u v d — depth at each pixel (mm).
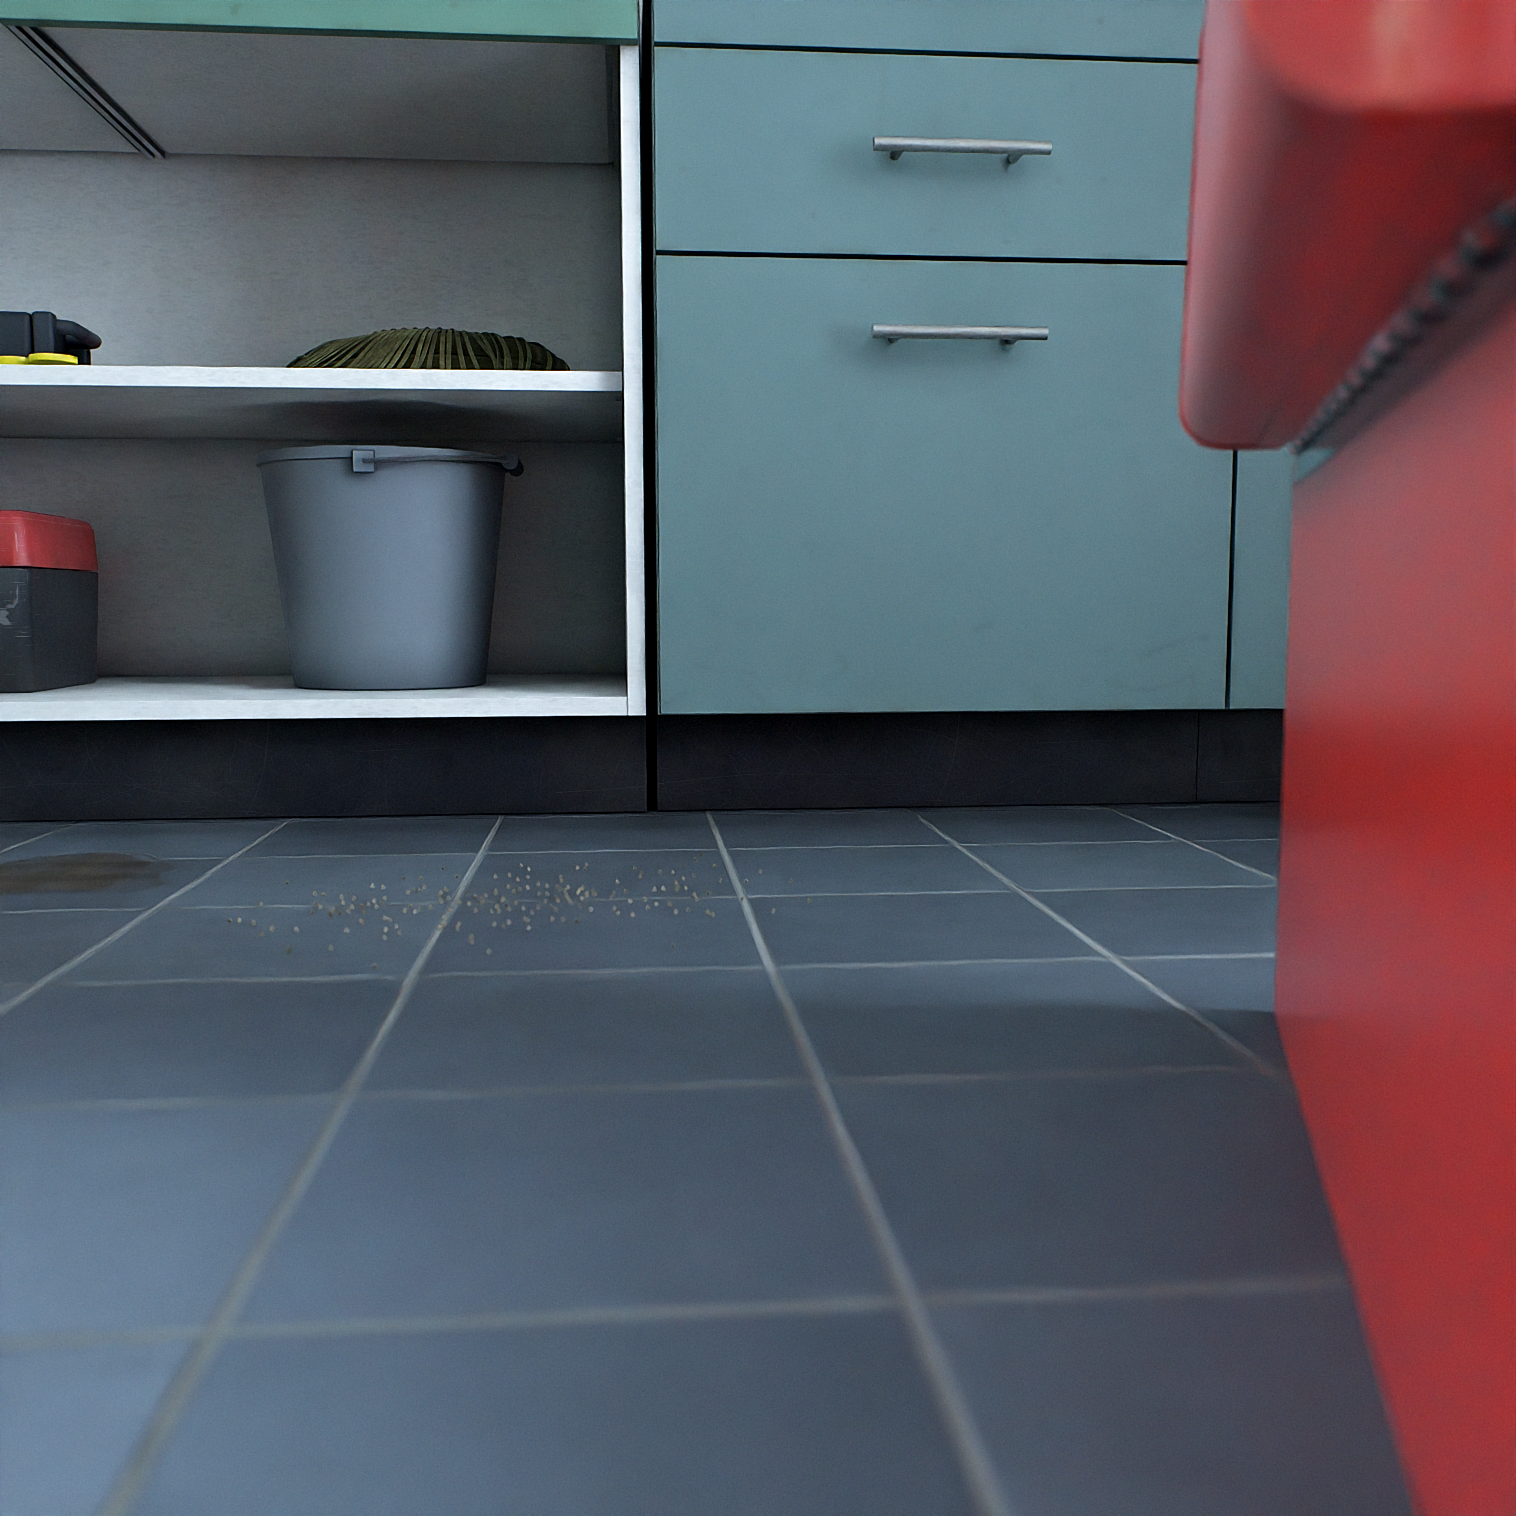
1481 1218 281
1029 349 1358
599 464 1805
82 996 772
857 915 966
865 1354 403
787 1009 744
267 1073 645
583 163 1765
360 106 1520
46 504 1751
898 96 1323
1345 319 382
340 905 1002
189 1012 741
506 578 1809
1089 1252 466
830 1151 552
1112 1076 638
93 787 1387
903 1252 466
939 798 1468
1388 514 417
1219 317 419
